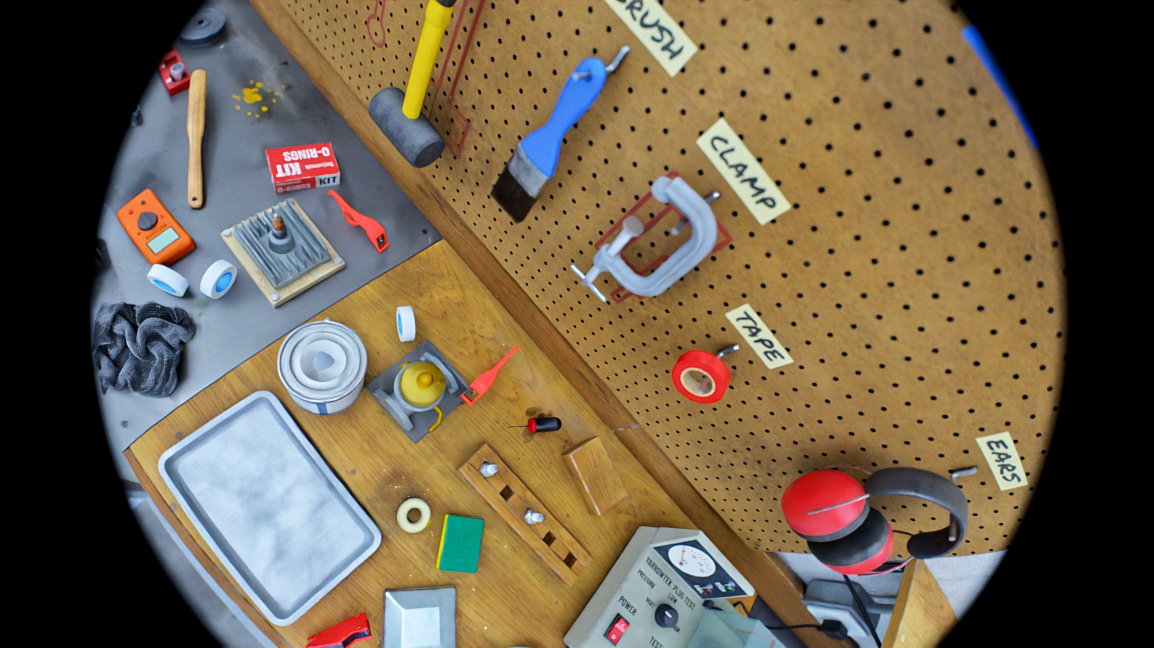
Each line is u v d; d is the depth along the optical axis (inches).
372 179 30.74
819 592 27.84
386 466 24.69
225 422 21.00
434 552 24.19
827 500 16.64
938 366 13.68
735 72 12.72
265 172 27.04
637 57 14.35
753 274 16.49
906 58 9.73
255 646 40.23
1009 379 12.16
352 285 27.45
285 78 30.01
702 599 28.02
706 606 27.63
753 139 13.60
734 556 32.23
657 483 33.07
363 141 31.07
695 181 15.78
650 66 14.27
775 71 12.00
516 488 26.74
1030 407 11.99
